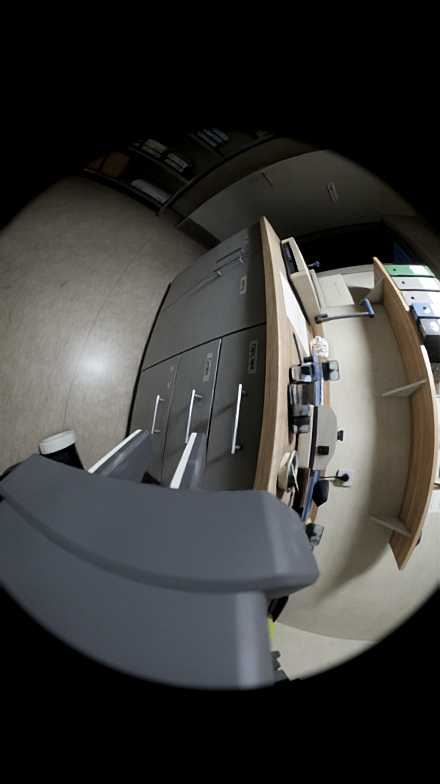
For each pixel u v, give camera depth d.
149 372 0.740
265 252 0.376
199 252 1.261
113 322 0.762
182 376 0.532
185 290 0.730
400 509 0.351
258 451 0.286
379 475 0.495
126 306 0.810
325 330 0.807
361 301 0.608
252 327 0.386
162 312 0.864
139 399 0.756
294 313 0.453
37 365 0.455
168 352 0.648
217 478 0.356
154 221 0.794
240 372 0.375
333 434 0.321
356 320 0.671
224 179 0.532
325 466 0.317
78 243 0.429
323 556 0.535
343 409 0.691
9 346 0.308
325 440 0.331
